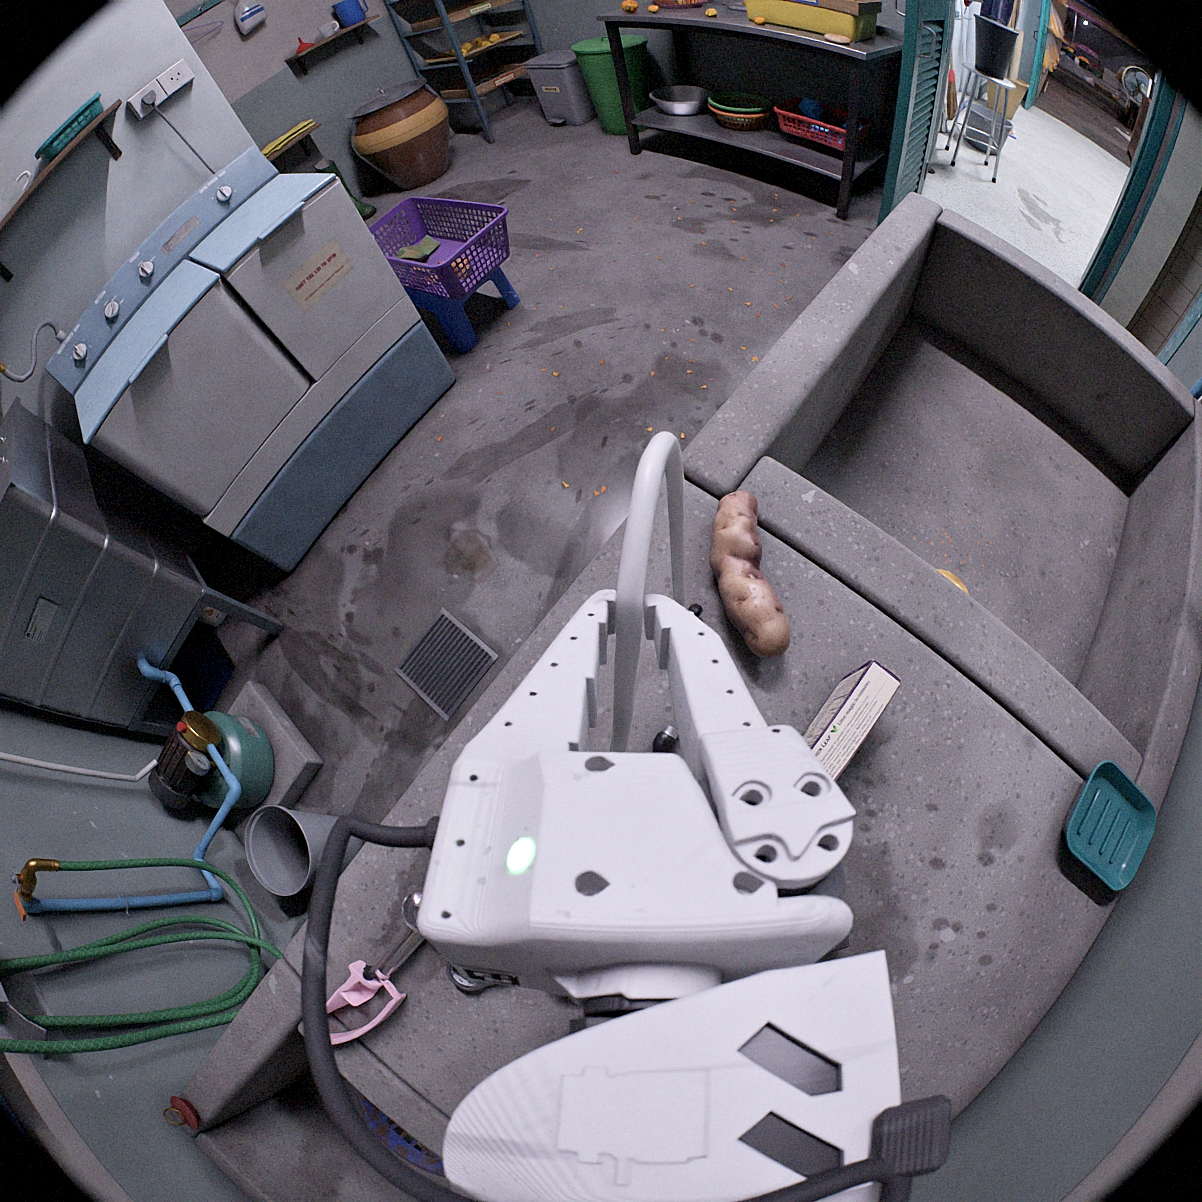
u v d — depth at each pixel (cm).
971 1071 26.5
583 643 12.8
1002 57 86.2
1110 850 29.4
